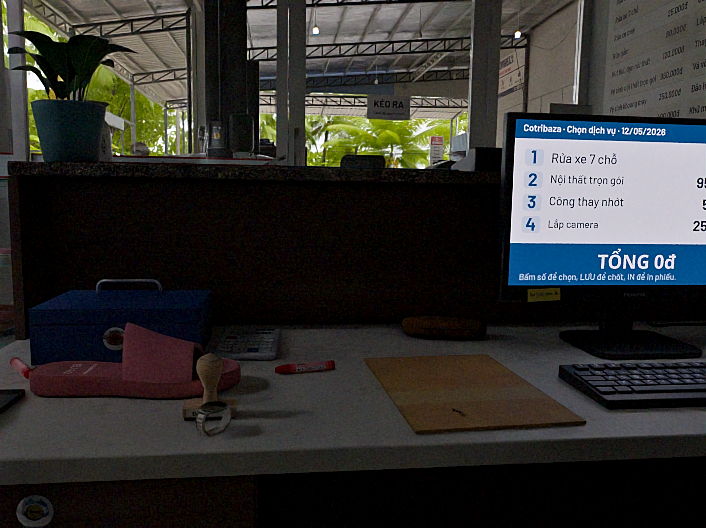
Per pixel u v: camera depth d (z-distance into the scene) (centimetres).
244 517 63.9
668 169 102.7
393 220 120.8
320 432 66.0
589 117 100.0
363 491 126.8
